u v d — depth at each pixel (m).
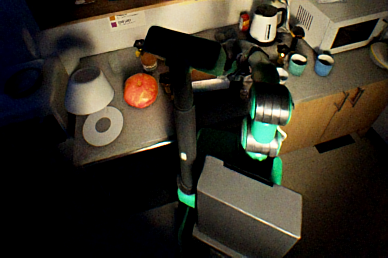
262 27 1.494
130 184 1.358
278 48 1.405
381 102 1.635
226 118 1.210
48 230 1.631
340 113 1.580
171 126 1.197
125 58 1.552
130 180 1.330
